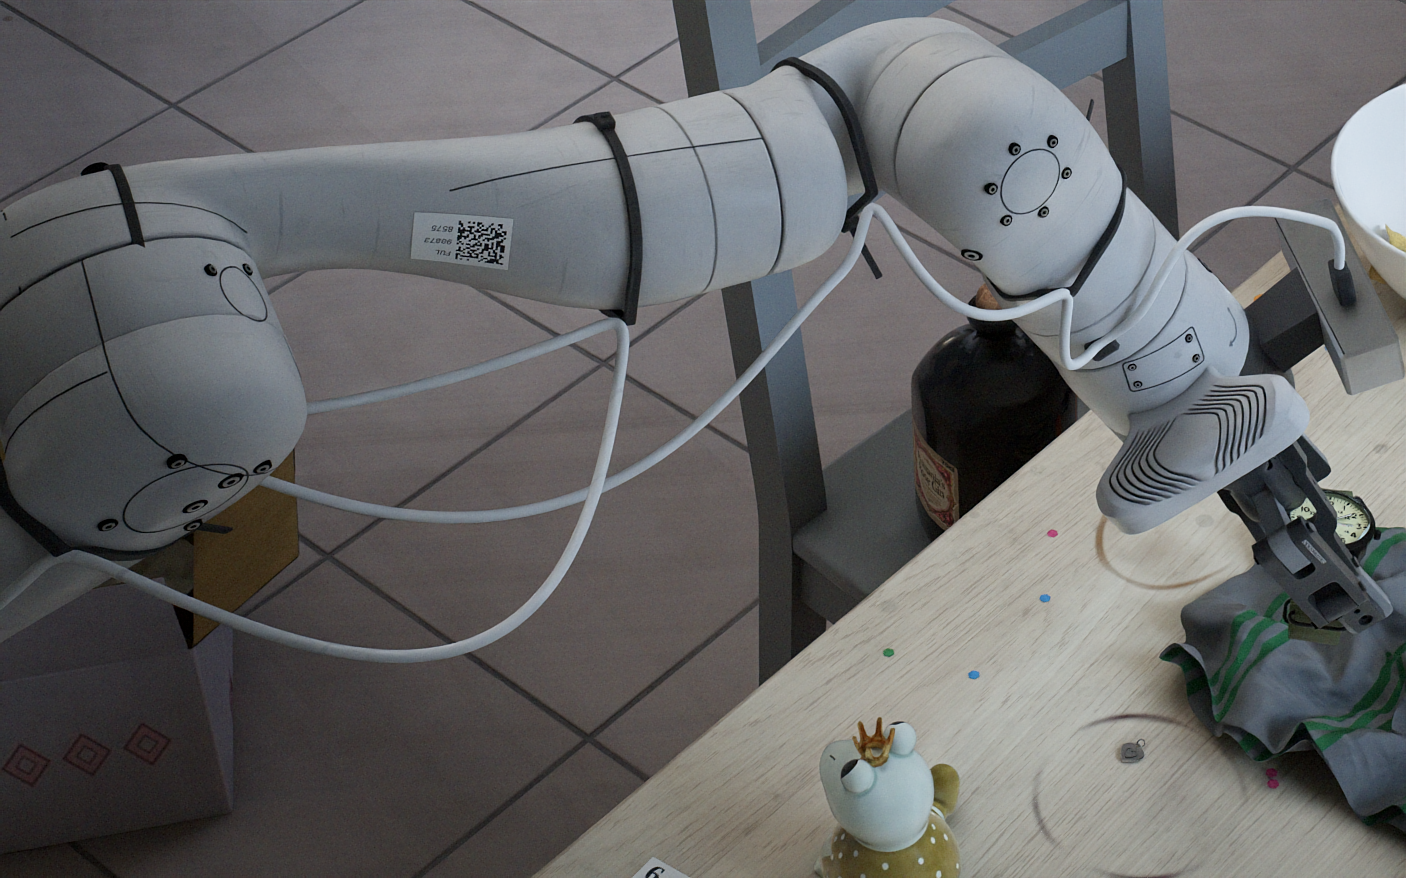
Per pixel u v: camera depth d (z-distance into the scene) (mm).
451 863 2352
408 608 2583
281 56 3279
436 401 2805
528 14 3346
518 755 2444
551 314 2911
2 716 2277
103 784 2342
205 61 3271
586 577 2613
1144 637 1558
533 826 2383
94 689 2284
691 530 2662
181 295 918
